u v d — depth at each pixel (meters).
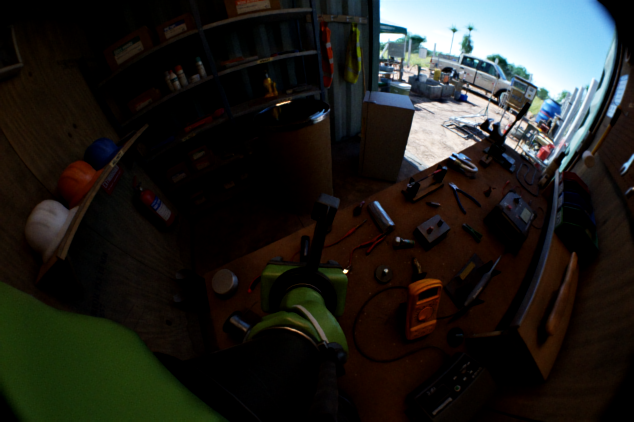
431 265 0.384
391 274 0.382
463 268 0.349
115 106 0.758
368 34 1.357
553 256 0.164
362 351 0.293
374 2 1.012
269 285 0.171
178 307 0.943
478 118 3.035
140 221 0.916
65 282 0.235
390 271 0.387
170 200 1.456
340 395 0.214
